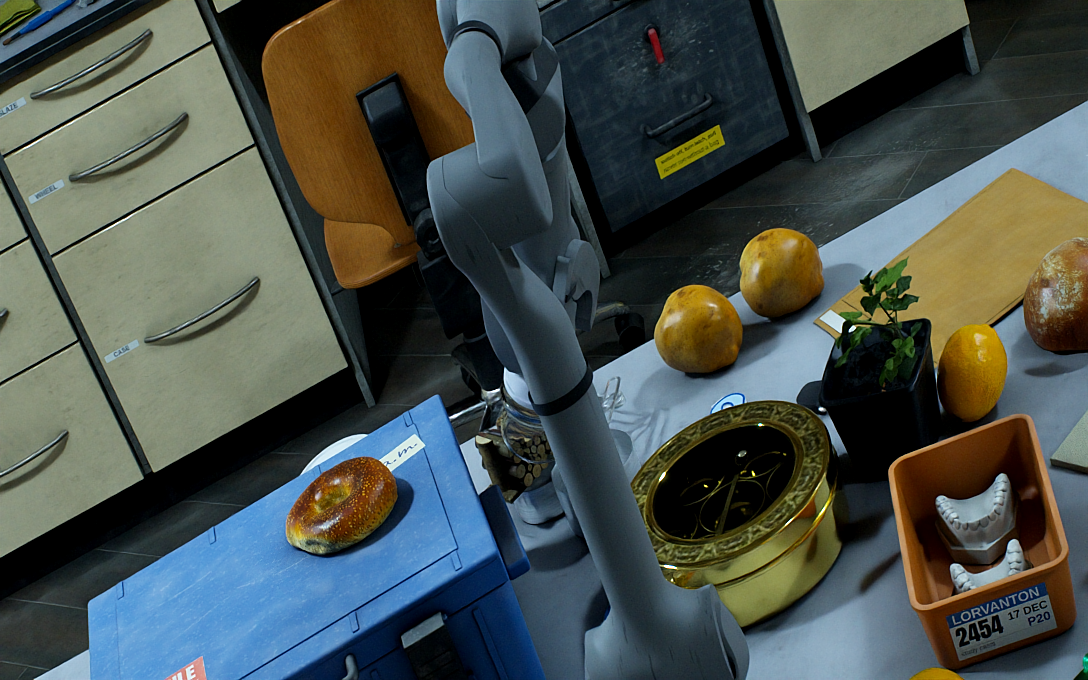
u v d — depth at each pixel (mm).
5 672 4058
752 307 2031
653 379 2064
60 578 4259
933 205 2087
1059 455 1685
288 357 4151
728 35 4118
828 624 1658
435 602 1629
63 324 4043
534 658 1678
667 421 1993
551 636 1807
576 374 1420
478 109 1371
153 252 4022
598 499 1453
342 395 4268
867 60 4140
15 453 4122
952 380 1754
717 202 4275
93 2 3866
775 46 4181
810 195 4126
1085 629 1528
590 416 1433
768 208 4160
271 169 4026
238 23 4283
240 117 3956
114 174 3953
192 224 4016
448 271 3362
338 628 1640
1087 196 1977
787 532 1665
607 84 4110
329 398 4265
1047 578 1505
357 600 1656
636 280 4169
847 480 1794
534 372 1415
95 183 3953
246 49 4253
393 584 1651
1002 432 1656
